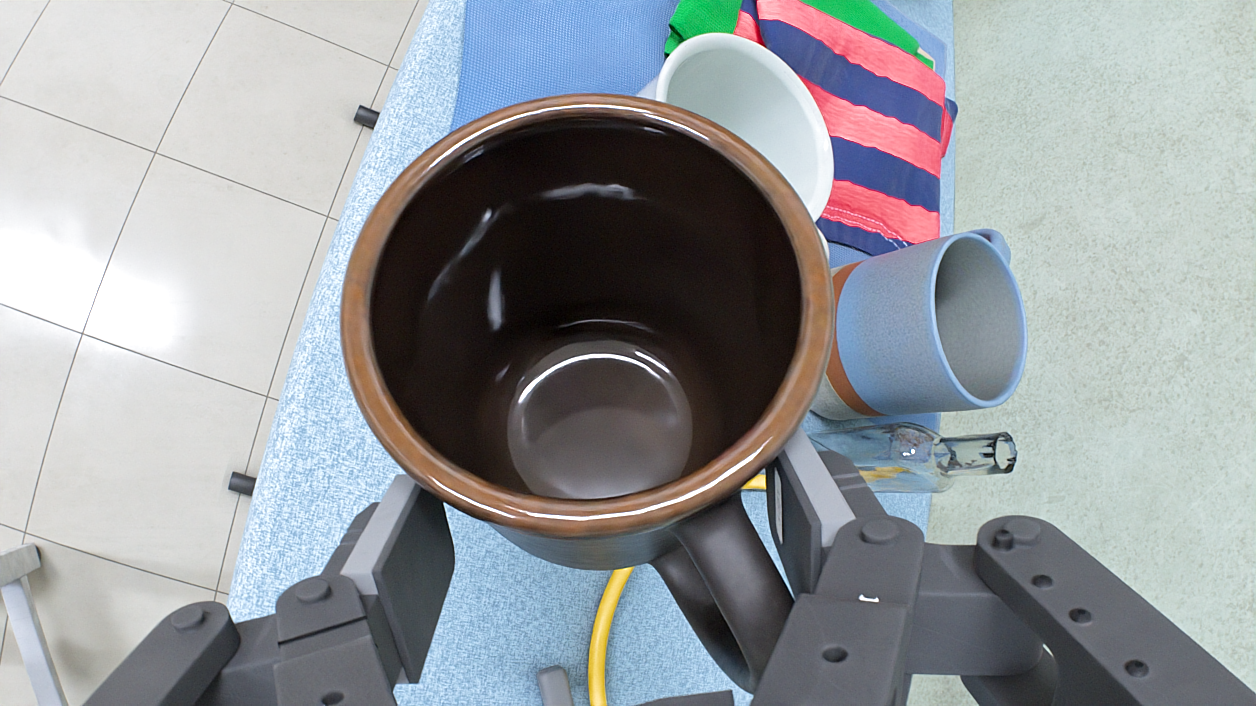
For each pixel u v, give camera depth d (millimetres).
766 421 115
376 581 105
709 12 372
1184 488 332
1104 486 377
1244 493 300
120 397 939
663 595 333
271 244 1080
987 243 330
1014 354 341
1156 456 353
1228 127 352
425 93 307
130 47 985
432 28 314
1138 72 419
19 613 721
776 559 368
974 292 359
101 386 926
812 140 314
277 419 268
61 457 883
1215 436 324
